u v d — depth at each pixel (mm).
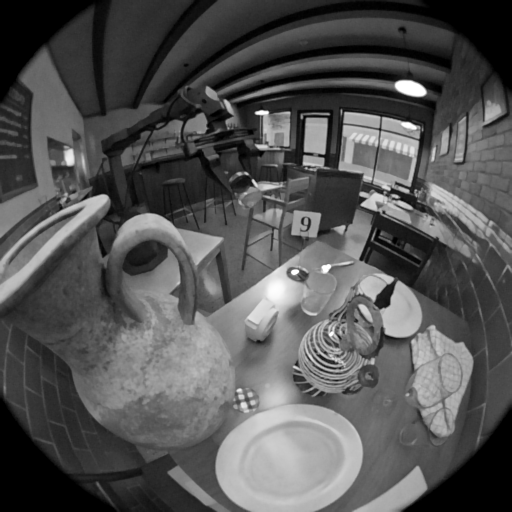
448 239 716
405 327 310
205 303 1306
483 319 174
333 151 3462
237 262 1758
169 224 115
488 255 236
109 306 84
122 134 269
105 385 63
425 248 599
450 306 444
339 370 159
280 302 436
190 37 743
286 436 164
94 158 2295
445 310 329
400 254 794
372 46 604
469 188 445
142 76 1295
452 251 611
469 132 316
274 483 81
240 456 128
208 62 1371
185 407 92
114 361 75
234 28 710
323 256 607
